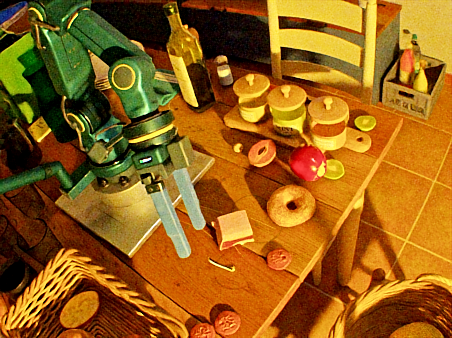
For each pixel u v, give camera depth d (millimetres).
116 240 732
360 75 1897
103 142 507
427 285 675
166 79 1110
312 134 756
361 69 1864
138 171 471
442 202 1476
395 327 796
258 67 2442
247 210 732
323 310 1312
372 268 1372
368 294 698
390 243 1421
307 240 659
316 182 739
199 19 2393
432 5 1687
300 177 725
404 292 711
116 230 749
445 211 1443
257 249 670
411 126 1808
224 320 586
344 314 683
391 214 1507
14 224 853
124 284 574
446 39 1772
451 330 666
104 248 744
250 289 621
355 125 810
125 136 473
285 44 1238
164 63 1191
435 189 1528
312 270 1302
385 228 1472
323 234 659
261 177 779
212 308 612
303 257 638
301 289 1390
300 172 712
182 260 688
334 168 740
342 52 1110
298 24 1923
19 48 1020
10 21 1788
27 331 643
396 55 2004
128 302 583
